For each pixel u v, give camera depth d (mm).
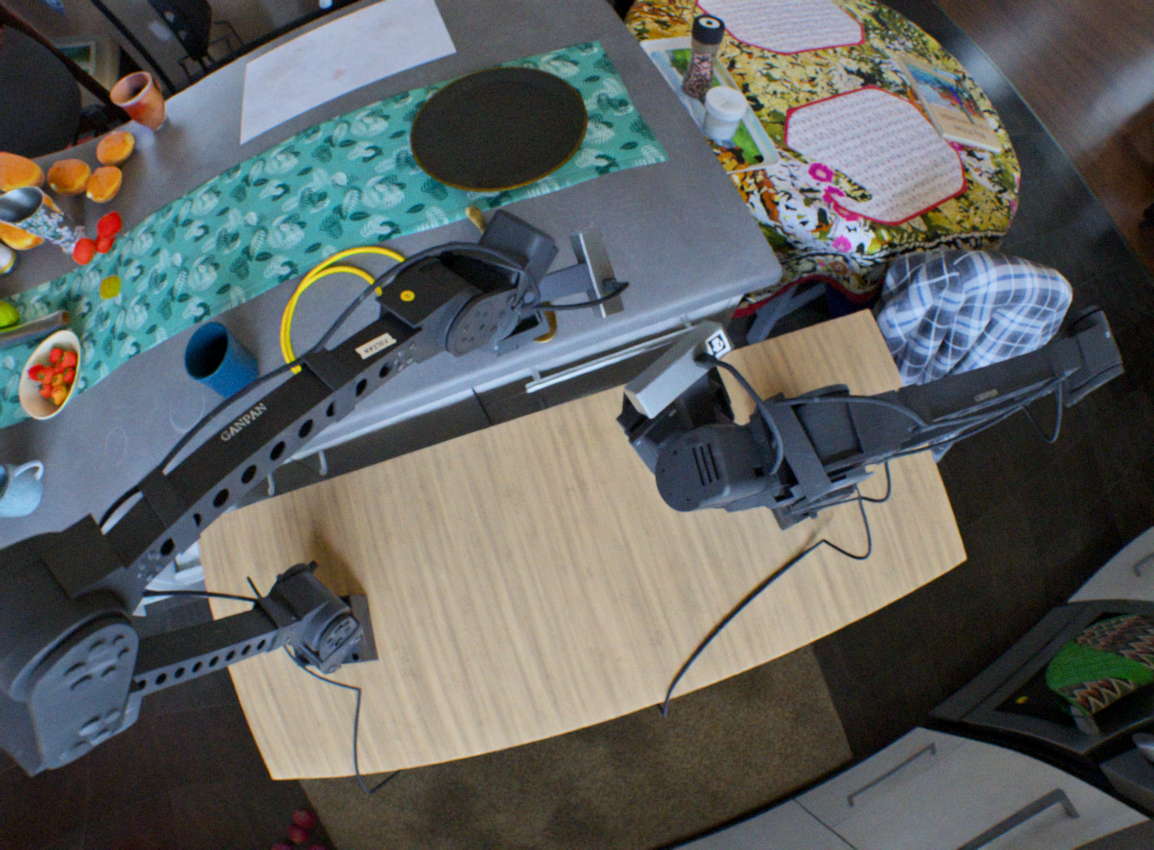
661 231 836
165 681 357
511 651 764
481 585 788
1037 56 2345
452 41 958
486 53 944
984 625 1528
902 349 1066
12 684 210
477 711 740
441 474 828
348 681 746
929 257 910
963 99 1129
